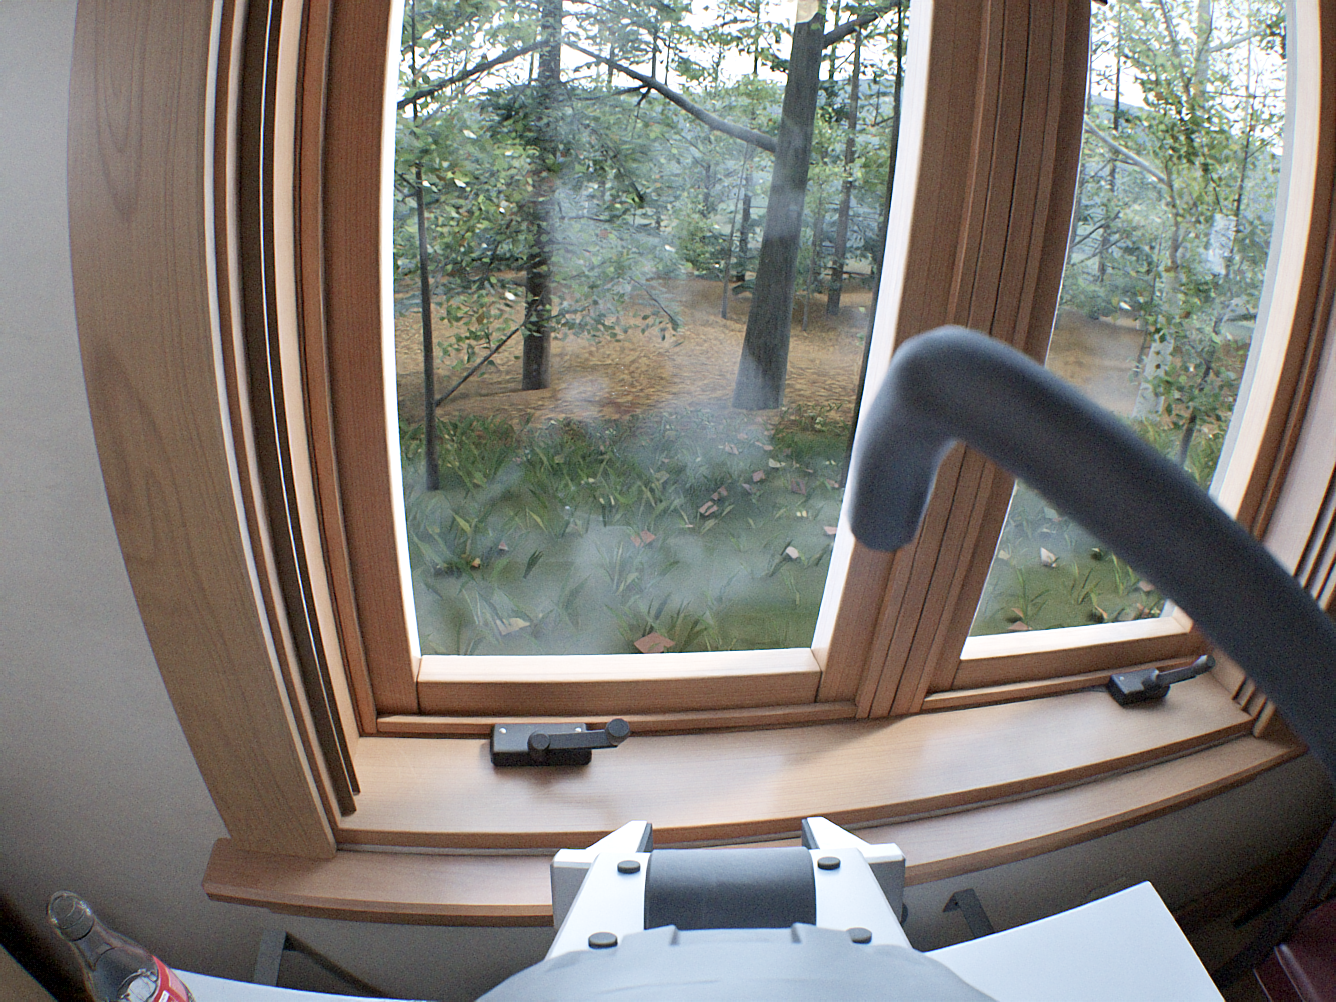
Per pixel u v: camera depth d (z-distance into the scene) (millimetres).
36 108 243
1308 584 593
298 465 454
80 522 359
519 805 553
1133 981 369
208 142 274
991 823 578
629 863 171
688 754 622
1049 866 699
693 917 135
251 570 382
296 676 439
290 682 434
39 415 324
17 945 543
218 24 249
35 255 282
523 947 610
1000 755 629
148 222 279
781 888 137
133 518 348
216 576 373
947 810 596
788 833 571
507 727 603
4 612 375
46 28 221
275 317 366
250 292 338
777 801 577
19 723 420
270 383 363
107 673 411
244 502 374
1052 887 731
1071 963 393
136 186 269
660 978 64
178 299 300
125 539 352
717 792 583
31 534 355
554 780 582
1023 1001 371
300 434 456
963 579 616
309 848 488
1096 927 419
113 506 342
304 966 603
